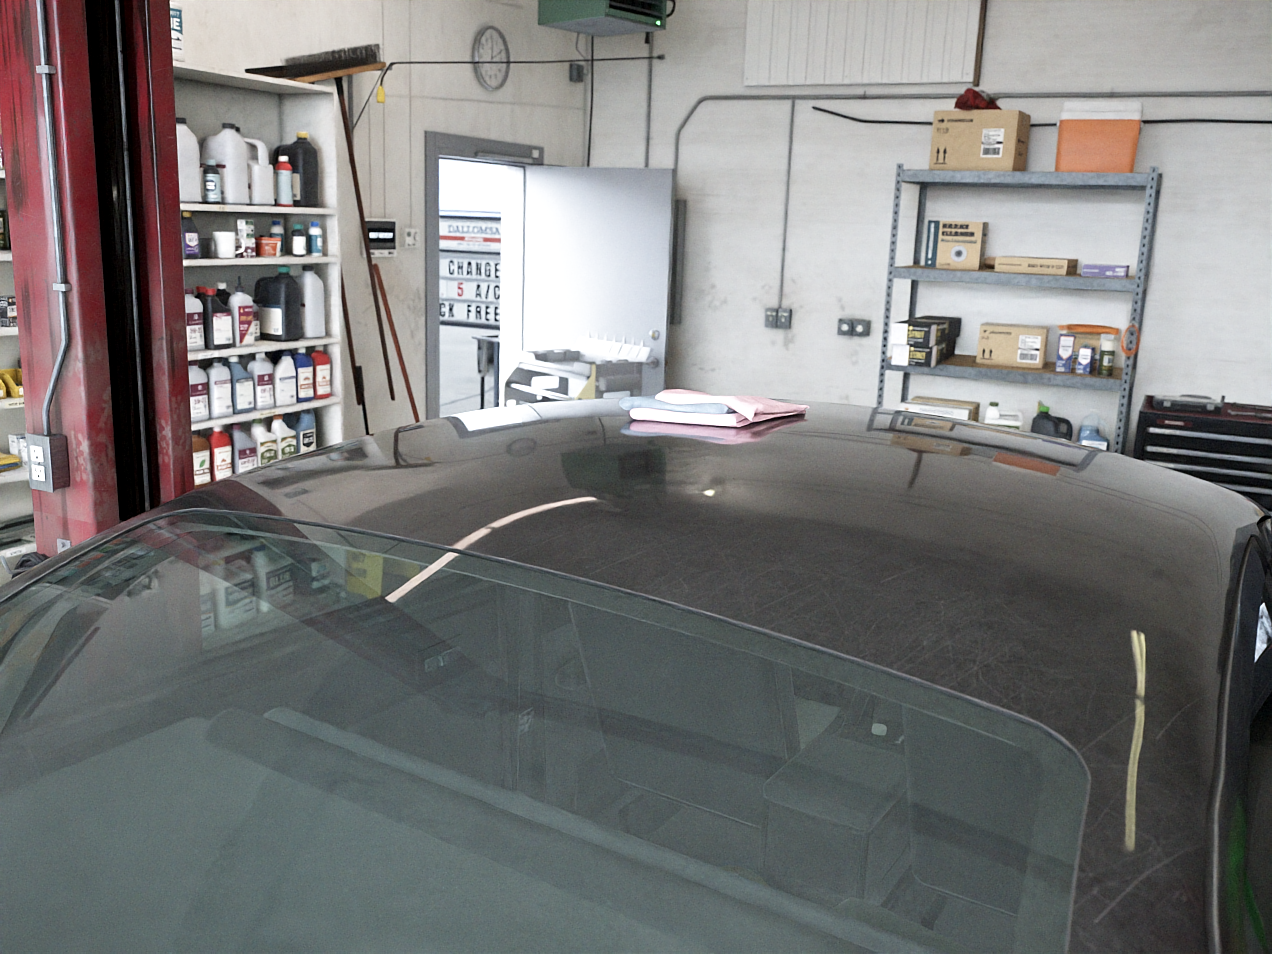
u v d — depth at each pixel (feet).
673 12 21.182
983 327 19.339
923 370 19.306
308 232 15.630
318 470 5.420
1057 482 5.215
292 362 15.527
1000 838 7.067
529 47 21.338
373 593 17.015
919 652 3.528
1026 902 2.738
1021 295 20.358
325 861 4.666
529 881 4.579
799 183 21.782
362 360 18.188
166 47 7.548
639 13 19.644
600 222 21.347
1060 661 3.507
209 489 5.434
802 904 4.273
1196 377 19.343
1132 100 19.010
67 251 7.149
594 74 23.262
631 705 8.353
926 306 21.139
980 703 3.321
